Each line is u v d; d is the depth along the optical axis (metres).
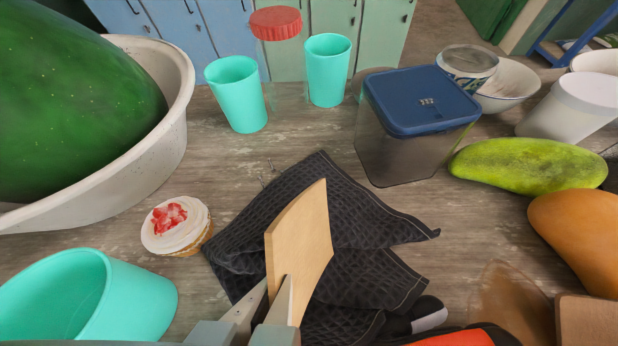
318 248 0.194
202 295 0.234
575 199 0.218
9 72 0.165
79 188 0.187
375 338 0.179
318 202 0.198
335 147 0.347
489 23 1.904
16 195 0.214
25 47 0.169
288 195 0.272
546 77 0.430
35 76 0.171
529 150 0.260
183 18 1.190
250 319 0.090
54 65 0.177
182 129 0.309
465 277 0.235
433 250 0.251
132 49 0.355
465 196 0.290
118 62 0.216
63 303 0.189
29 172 0.196
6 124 0.172
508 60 0.374
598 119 0.273
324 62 0.330
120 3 1.141
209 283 0.240
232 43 1.293
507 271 0.237
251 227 0.247
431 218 0.274
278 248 0.111
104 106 0.198
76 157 0.202
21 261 0.264
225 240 0.238
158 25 1.218
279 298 0.097
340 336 0.185
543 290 0.227
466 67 0.272
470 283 0.232
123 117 0.211
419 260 0.246
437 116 0.219
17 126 0.175
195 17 1.186
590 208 0.210
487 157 0.273
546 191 0.255
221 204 0.295
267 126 0.381
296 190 0.277
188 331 0.217
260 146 0.354
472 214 0.275
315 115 0.393
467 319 0.214
